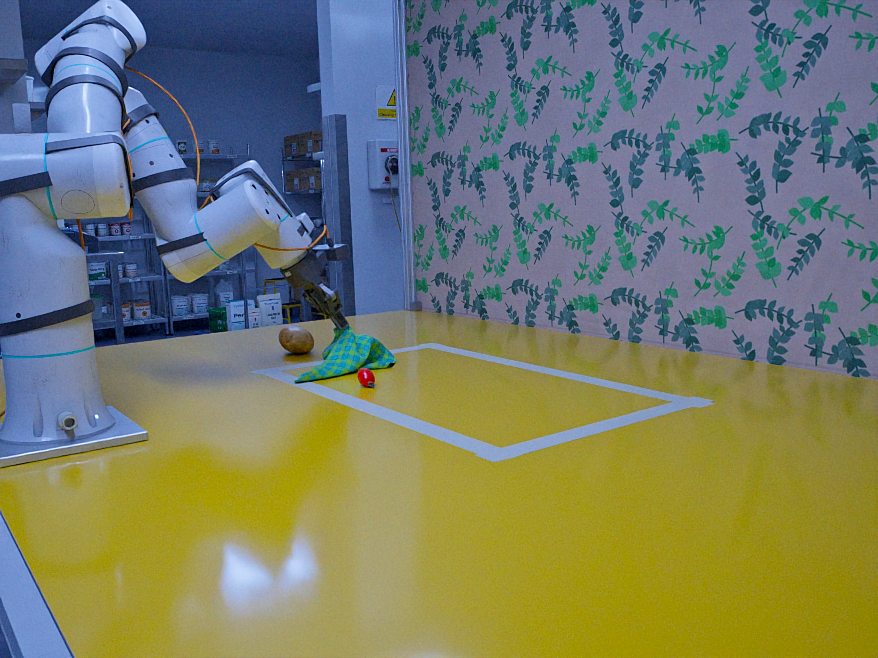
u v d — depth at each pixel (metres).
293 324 2.279
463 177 2.244
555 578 0.698
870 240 1.360
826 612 0.623
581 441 1.091
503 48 2.049
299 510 0.875
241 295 8.097
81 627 0.638
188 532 0.824
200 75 7.679
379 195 3.719
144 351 1.916
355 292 3.703
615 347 1.766
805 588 0.662
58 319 1.109
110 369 1.706
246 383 1.525
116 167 1.103
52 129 1.178
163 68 7.476
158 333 7.478
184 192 1.429
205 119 7.753
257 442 1.136
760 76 1.488
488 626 0.622
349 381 1.513
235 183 1.474
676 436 1.098
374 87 3.642
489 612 0.644
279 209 1.520
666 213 1.700
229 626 0.634
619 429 1.141
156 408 1.352
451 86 2.239
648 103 1.703
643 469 0.970
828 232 1.419
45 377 1.113
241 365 1.703
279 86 8.143
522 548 0.761
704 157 1.608
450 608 0.652
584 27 1.821
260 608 0.662
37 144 1.085
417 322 2.237
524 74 1.998
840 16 1.355
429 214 2.396
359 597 0.676
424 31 2.310
